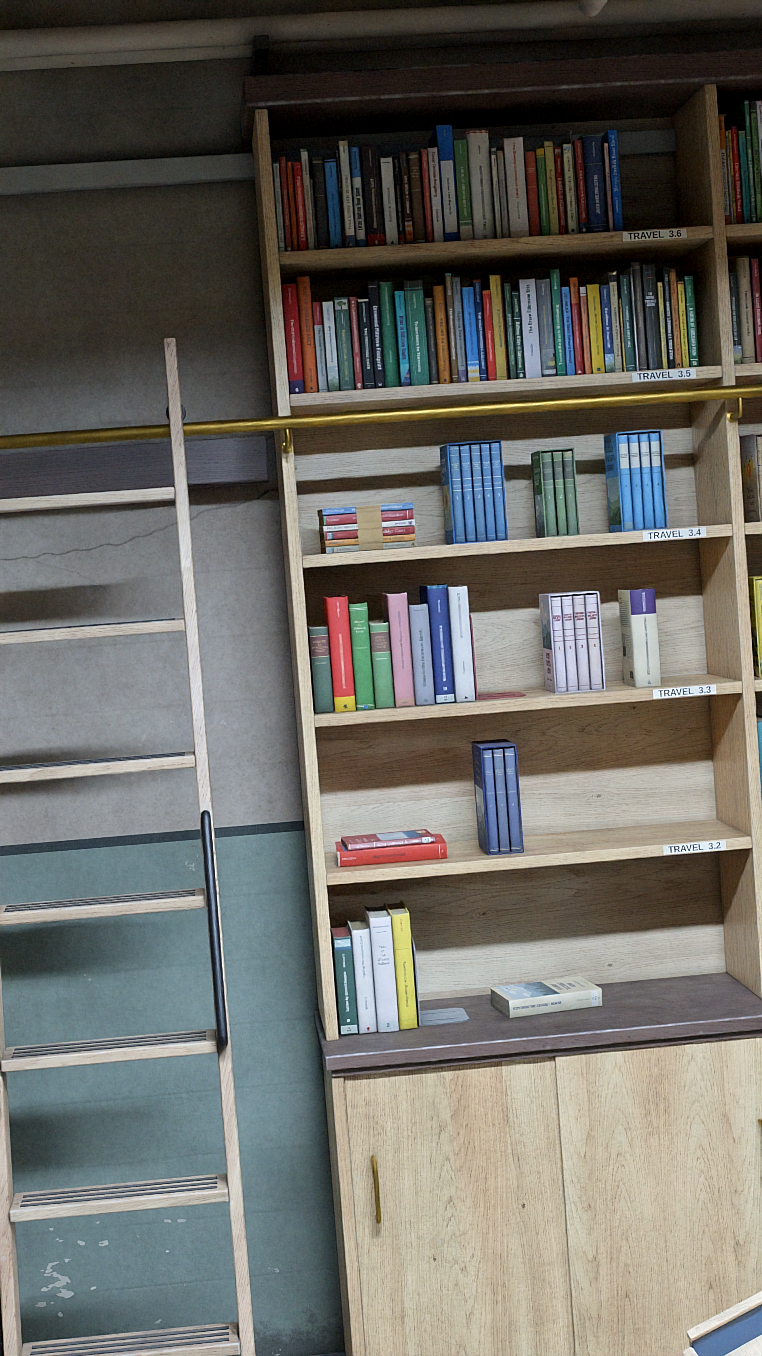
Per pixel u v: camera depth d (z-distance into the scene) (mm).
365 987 4035
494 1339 3976
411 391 3946
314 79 3861
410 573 4256
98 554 4211
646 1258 3981
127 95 4160
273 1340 4341
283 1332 4342
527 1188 3963
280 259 3910
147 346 4194
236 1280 3398
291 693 4262
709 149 3963
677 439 4287
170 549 4223
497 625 4278
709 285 4040
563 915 4327
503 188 3969
